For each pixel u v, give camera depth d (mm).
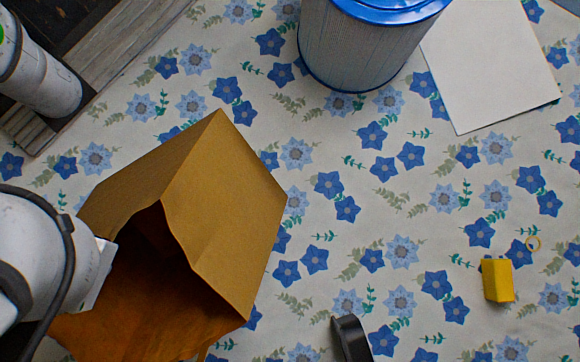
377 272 907
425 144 936
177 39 958
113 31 928
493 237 916
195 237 535
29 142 903
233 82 948
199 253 538
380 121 941
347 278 906
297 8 966
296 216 919
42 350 888
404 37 694
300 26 879
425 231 917
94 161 929
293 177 927
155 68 951
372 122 940
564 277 908
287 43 958
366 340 776
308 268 908
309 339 893
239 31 960
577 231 918
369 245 913
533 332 896
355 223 918
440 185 927
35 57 728
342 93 947
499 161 933
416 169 930
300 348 891
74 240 308
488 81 936
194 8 965
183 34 959
